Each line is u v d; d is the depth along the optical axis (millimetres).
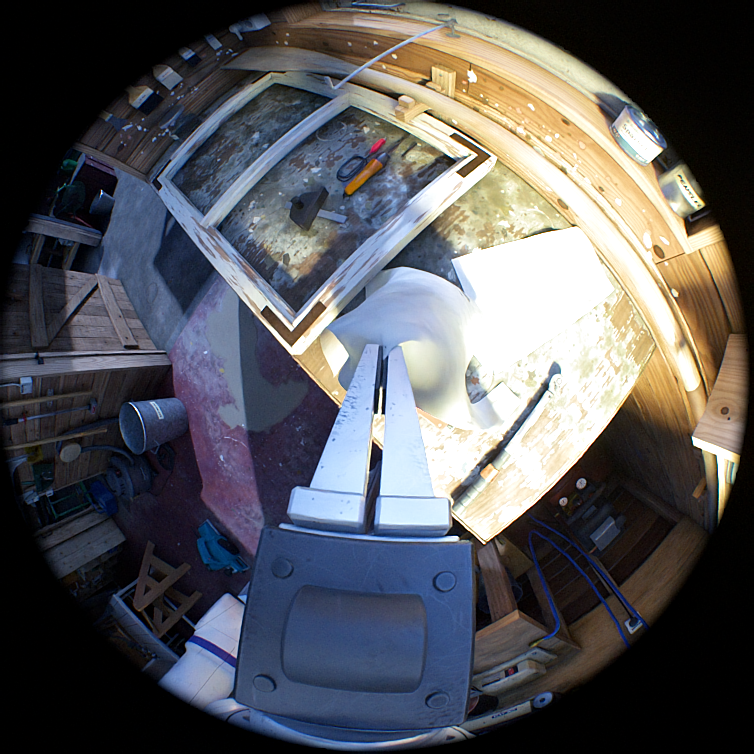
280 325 443
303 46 337
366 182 471
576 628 572
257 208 510
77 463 1116
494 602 617
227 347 1507
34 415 610
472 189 441
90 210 1518
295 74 407
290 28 255
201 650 281
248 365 1490
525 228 431
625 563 699
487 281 449
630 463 930
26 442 525
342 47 309
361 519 81
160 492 1714
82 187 1144
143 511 1804
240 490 1563
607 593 651
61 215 1126
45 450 751
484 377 464
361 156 468
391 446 105
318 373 509
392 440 107
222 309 1500
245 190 469
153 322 1611
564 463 446
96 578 1638
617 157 190
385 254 411
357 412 117
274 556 66
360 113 459
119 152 401
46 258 2172
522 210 428
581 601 746
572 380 436
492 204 438
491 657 492
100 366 1009
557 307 427
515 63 184
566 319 419
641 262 257
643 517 800
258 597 56
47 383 658
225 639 342
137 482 1455
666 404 461
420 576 62
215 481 1594
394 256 446
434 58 252
